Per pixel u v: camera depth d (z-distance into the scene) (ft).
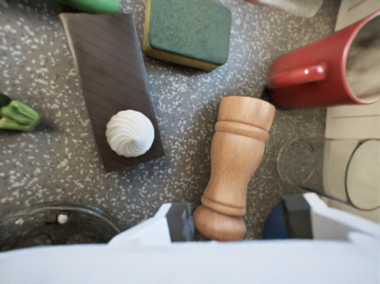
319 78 0.637
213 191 0.706
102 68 0.520
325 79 0.658
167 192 0.765
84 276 0.183
